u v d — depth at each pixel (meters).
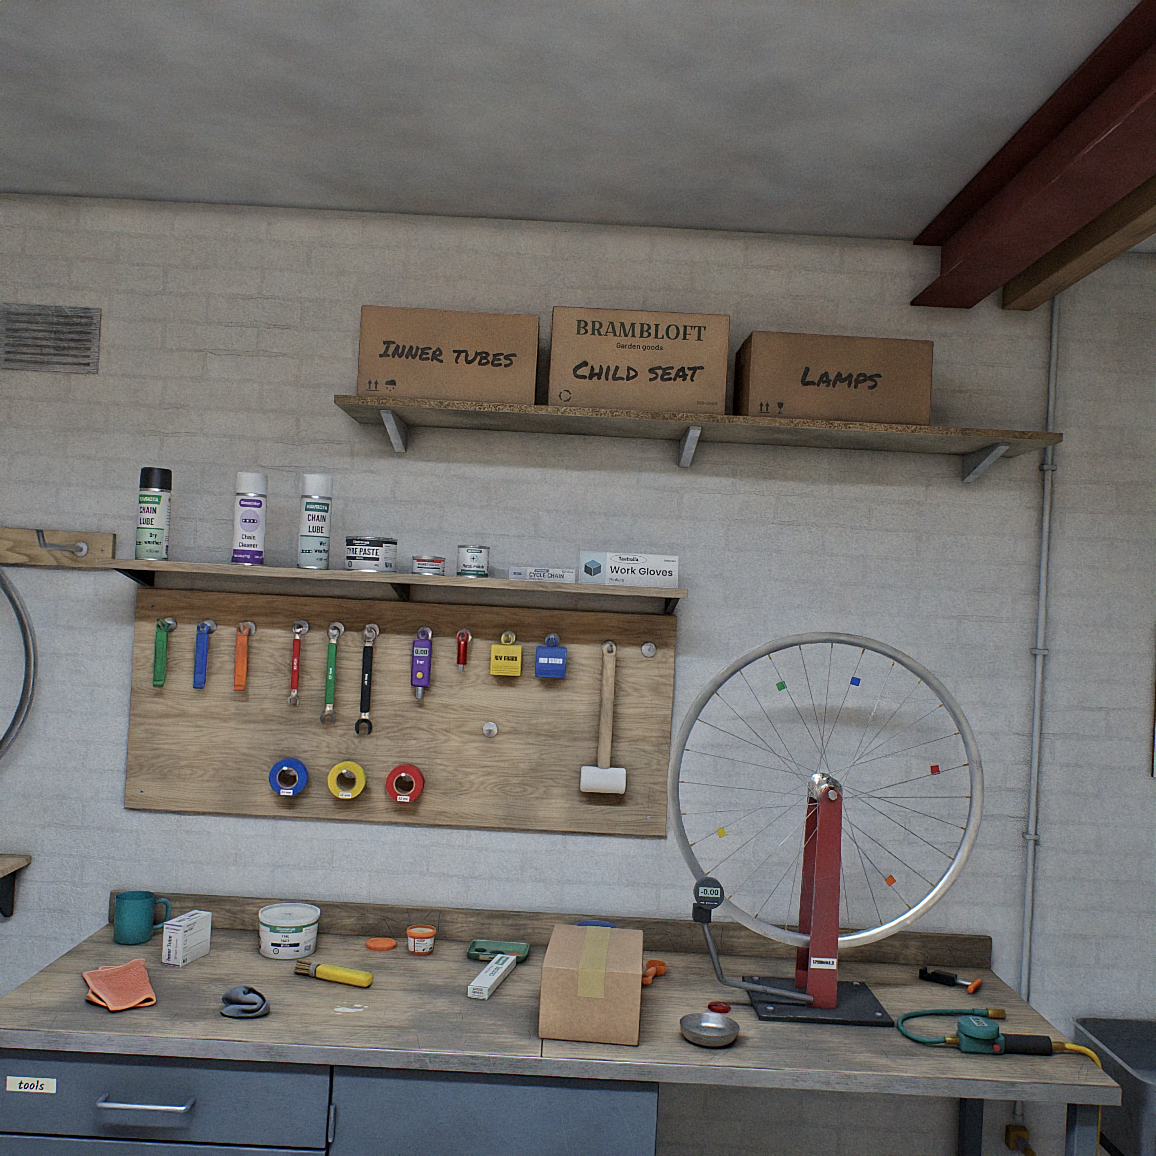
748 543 2.546
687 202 2.387
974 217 2.343
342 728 2.518
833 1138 2.527
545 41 1.725
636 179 2.272
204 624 2.474
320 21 1.700
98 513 2.544
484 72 1.839
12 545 2.521
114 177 2.418
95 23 1.743
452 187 2.371
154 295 2.552
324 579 2.378
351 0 1.635
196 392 2.549
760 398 2.303
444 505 2.546
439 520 2.545
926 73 1.764
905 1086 1.909
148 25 1.741
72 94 2.008
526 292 2.553
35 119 2.128
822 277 2.555
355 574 2.303
